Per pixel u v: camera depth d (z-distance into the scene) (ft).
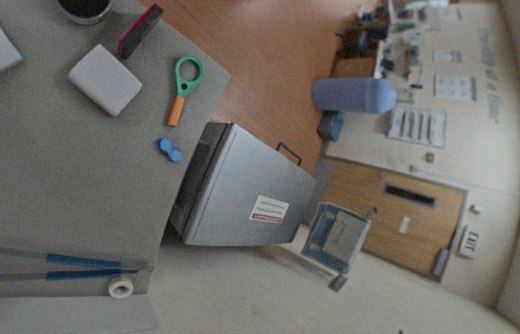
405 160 6.355
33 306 0.446
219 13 3.459
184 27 3.038
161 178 1.062
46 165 0.539
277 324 1.427
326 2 6.497
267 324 1.388
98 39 0.570
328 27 7.087
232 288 1.817
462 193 4.519
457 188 4.679
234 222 1.950
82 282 0.719
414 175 5.929
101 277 0.759
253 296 1.805
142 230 1.020
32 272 0.495
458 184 4.709
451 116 5.361
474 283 3.340
